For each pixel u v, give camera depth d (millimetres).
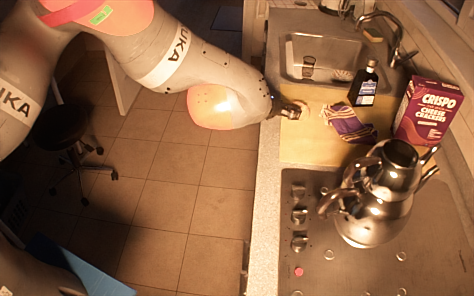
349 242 689
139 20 444
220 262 1578
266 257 669
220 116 649
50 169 1938
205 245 1642
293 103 992
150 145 2137
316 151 897
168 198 1842
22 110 361
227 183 1941
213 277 1517
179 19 3611
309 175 827
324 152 896
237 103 639
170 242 1642
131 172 1964
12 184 1652
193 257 1589
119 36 440
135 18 436
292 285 617
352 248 679
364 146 915
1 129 340
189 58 544
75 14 384
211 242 1657
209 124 667
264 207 761
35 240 700
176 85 560
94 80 2678
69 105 1639
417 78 816
